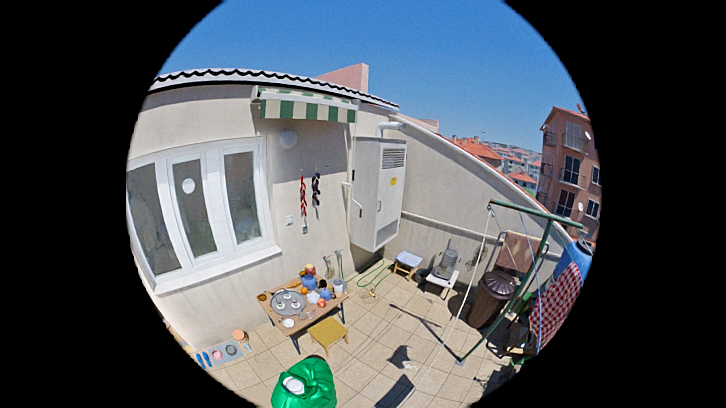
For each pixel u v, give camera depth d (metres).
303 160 1.740
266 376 0.921
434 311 2.005
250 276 1.457
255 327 1.503
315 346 1.468
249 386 0.703
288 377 0.548
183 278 0.919
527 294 1.613
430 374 1.091
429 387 0.927
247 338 1.286
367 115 2.308
